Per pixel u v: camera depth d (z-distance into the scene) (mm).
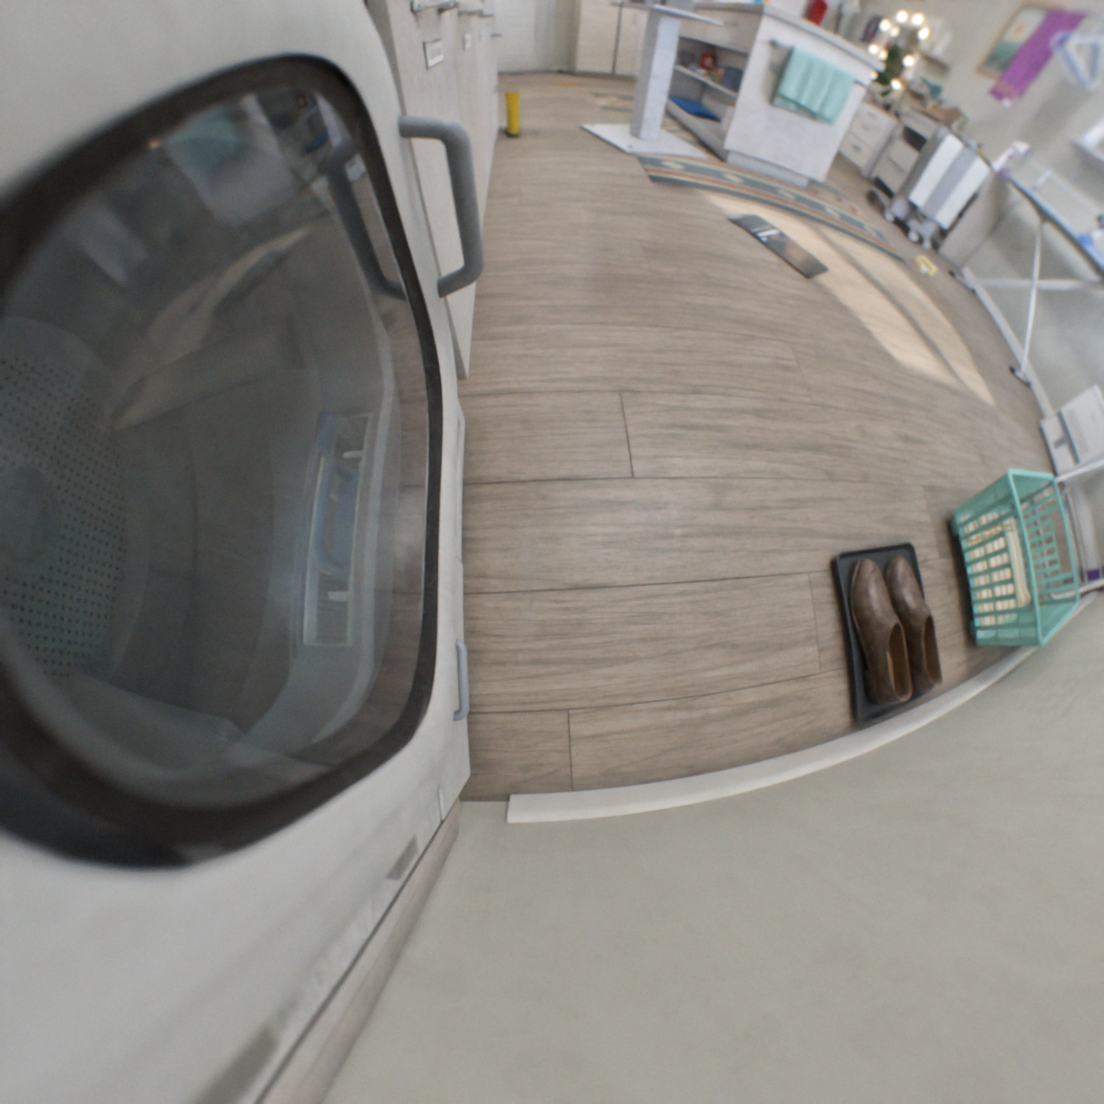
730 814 414
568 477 678
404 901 220
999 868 85
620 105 1357
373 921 166
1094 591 611
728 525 665
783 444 713
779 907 202
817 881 218
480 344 752
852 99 488
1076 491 764
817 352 793
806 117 701
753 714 582
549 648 606
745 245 904
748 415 727
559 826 447
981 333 1007
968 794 213
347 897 96
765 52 441
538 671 596
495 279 809
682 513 668
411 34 113
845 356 800
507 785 549
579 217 896
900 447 735
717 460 697
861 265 962
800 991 97
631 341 764
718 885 264
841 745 530
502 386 724
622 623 618
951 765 299
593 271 824
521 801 516
